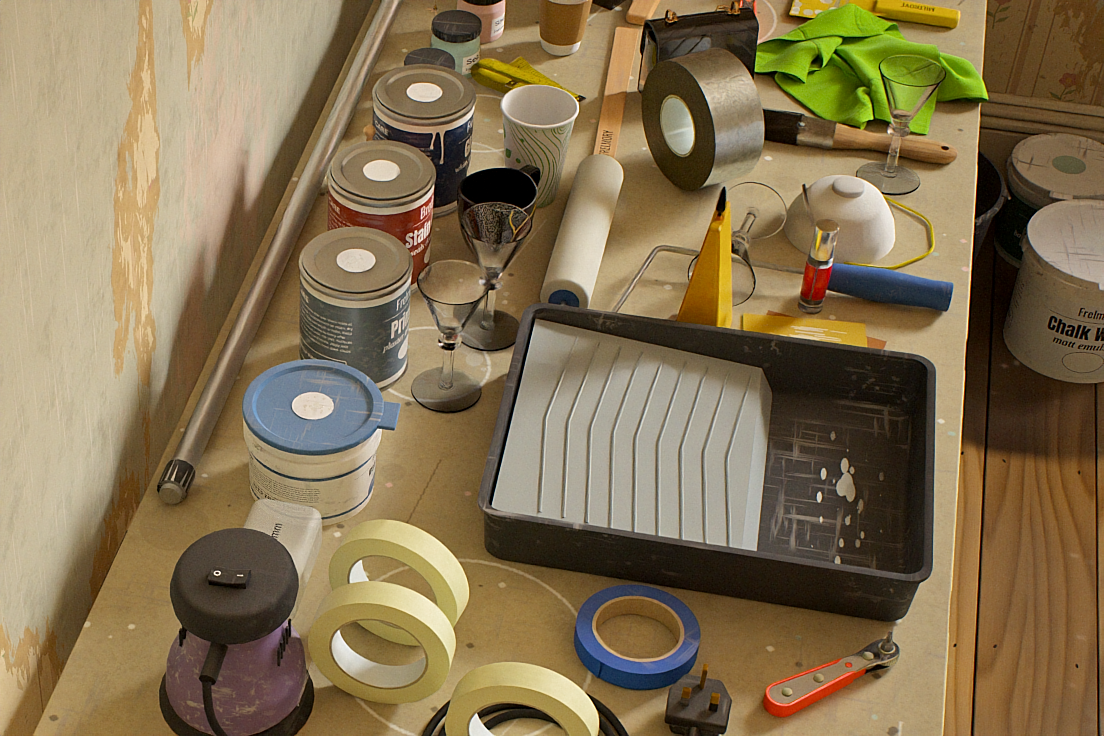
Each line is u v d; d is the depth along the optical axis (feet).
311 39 7.883
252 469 6.213
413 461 6.404
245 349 6.715
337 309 6.406
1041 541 9.807
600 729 5.625
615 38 8.109
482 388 6.646
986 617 9.465
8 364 5.224
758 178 7.447
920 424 6.267
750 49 7.692
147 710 5.700
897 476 6.301
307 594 6.005
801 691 5.649
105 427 6.157
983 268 11.316
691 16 7.660
